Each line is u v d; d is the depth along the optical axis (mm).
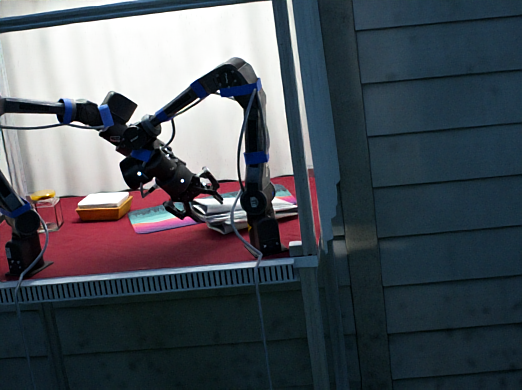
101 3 3368
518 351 3646
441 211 3540
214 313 3708
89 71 3422
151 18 3369
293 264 2813
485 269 3577
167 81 3415
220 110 3427
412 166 3508
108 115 2980
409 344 3676
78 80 3443
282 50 2700
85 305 3737
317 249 2868
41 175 3525
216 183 2999
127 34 3385
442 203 3534
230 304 3695
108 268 2923
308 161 3432
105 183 3523
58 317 3766
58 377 3658
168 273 2850
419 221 3554
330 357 3713
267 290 3663
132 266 2915
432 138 3482
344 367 3556
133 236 3123
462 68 3407
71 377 3822
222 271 2835
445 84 3432
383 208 3556
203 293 3687
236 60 2807
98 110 2964
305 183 2786
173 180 2922
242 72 2767
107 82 3441
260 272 2827
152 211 3293
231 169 3475
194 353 3756
